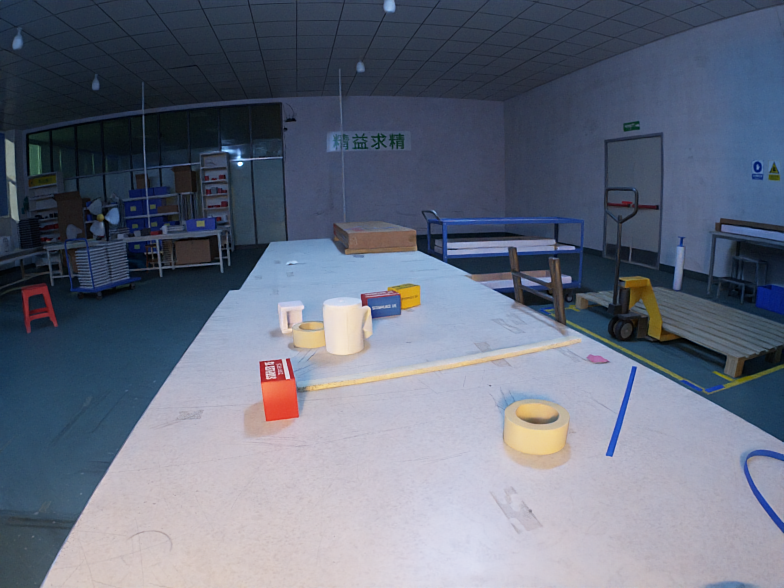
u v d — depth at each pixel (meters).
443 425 0.774
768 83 3.545
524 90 9.421
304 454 0.694
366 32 5.907
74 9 3.721
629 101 6.232
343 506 0.563
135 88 7.475
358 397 0.903
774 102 3.536
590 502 0.526
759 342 2.451
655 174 5.965
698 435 0.637
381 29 5.798
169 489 0.585
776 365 2.344
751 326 2.822
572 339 1.156
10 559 1.041
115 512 0.518
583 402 0.817
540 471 0.612
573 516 0.504
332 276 2.305
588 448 0.657
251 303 1.762
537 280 1.413
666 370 2.531
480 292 1.825
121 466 0.632
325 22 5.434
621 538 0.447
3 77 5.009
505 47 6.485
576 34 5.577
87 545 0.444
